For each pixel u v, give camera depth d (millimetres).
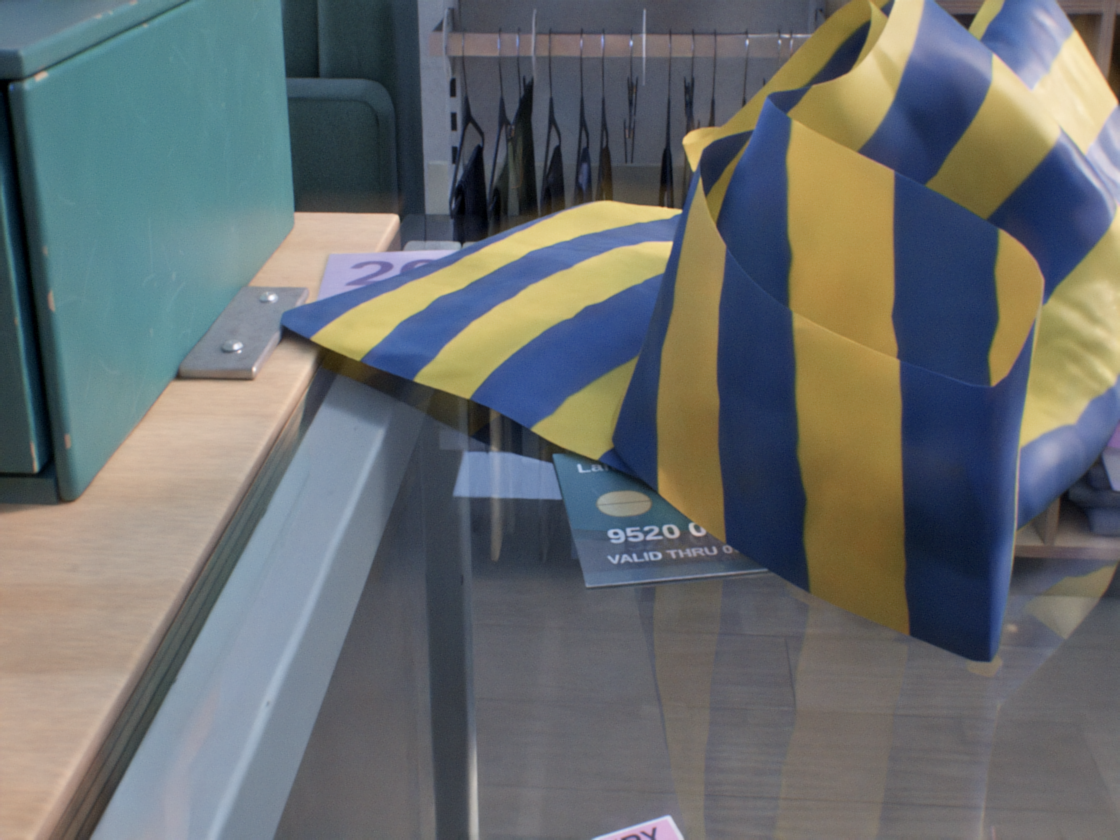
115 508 291
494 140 2467
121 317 315
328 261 435
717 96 2413
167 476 304
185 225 357
